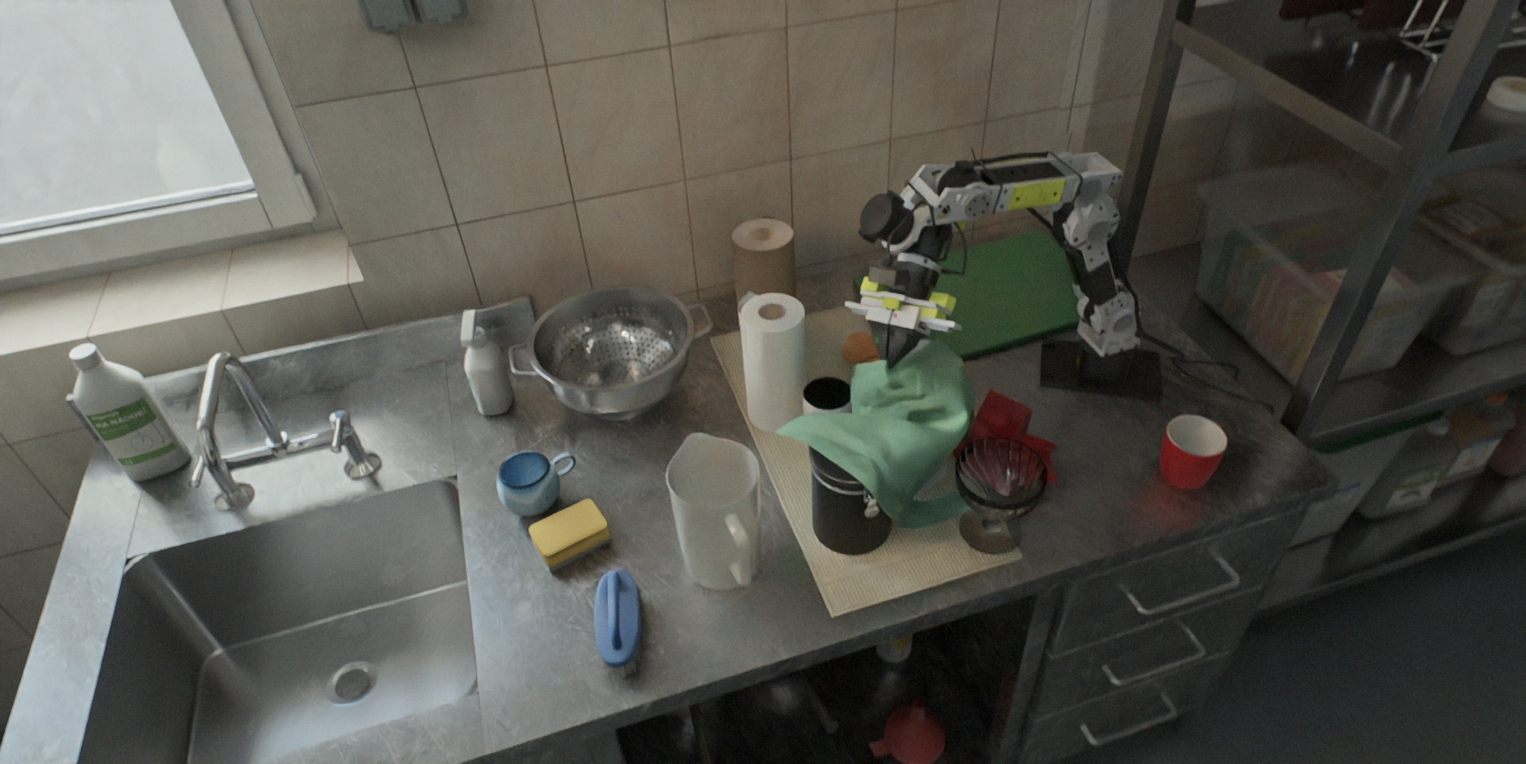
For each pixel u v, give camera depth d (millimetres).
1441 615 2274
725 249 1941
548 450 1603
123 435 1512
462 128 1607
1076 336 1787
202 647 1609
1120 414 1626
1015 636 1575
